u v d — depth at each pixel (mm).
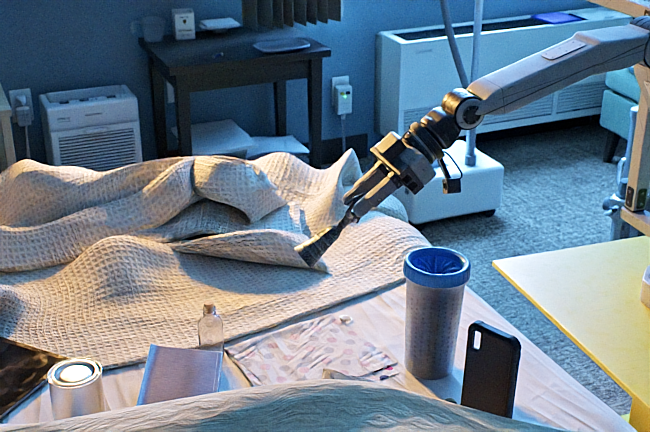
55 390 1316
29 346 1527
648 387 1570
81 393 1315
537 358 1507
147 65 3461
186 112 3142
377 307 1662
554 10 4075
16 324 1591
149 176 1909
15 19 3220
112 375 1475
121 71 3432
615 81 3728
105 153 3244
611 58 1490
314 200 1994
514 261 1972
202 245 1761
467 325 1599
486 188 3363
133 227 1835
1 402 1396
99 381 1336
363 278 1747
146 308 1638
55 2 3250
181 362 1437
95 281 1675
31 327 1589
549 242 3257
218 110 3639
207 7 3467
